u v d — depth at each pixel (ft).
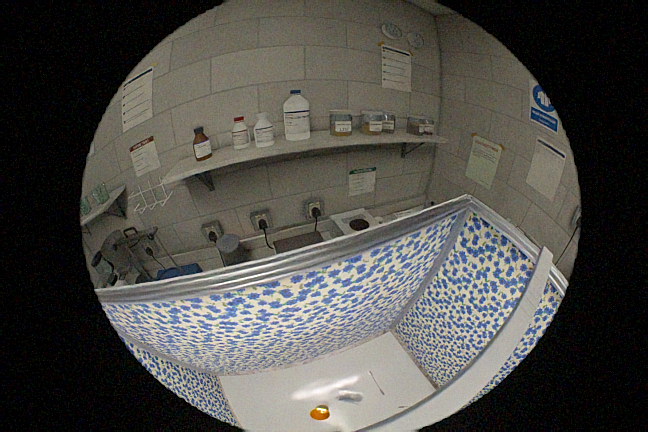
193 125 1.919
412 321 2.070
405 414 0.173
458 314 1.312
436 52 2.300
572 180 0.843
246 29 1.293
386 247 0.979
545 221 1.577
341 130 2.264
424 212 0.945
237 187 2.757
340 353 2.292
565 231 1.100
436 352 1.596
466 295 1.229
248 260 2.723
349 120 2.225
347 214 3.475
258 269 0.672
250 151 1.935
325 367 2.071
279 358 1.699
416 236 1.061
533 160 1.620
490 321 0.931
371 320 1.816
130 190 1.816
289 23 1.443
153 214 2.263
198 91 1.655
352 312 1.385
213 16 0.842
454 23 1.335
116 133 1.171
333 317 1.300
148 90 1.166
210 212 2.776
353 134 2.478
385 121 2.524
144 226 2.253
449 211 0.956
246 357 1.369
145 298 0.451
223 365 1.430
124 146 1.401
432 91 2.913
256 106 2.171
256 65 1.777
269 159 2.719
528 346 0.423
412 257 1.212
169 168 2.066
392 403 1.356
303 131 2.150
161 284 0.523
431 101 3.058
